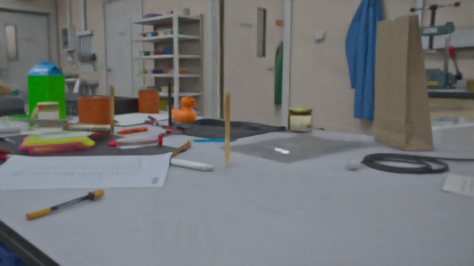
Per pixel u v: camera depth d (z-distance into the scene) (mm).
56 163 729
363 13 3103
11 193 560
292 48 3707
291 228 429
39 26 7059
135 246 386
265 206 498
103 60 6146
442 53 2845
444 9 2821
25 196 545
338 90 3411
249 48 4800
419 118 867
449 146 914
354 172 671
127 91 5760
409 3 2973
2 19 6640
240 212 477
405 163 741
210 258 360
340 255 368
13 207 502
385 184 601
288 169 688
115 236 410
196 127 1202
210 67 4481
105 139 990
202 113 4642
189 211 480
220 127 1200
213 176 640
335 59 3411
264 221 449
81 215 470
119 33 5791
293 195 543
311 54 3570
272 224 440
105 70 6127
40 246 389
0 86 1764
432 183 610
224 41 4499
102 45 6134
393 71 884
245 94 4812
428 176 650
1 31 6640
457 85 2779
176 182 606
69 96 1939
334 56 3415
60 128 908
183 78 4852
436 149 878
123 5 5665
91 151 840
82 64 6655
